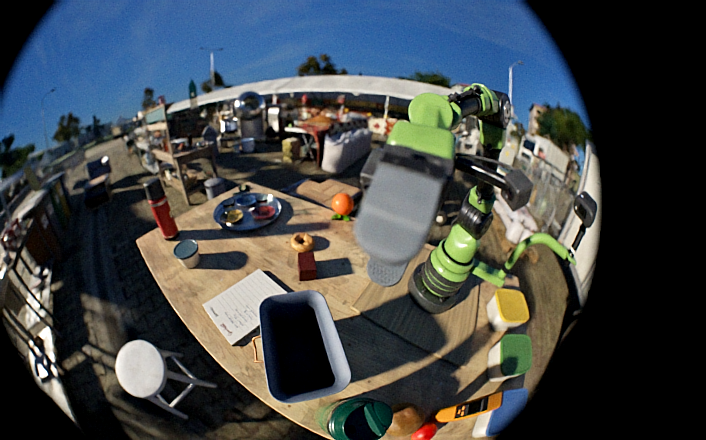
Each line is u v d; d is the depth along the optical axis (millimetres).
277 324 382
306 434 448
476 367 184
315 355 338
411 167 90
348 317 424
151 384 363
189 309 433
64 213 1775
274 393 185
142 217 2175
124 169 4488
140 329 892
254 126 5408
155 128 2168
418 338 324
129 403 367
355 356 328
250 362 324
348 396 243
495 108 141
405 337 337
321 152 3513
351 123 4336
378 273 161
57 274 971
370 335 370
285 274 563
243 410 572
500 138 171
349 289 503
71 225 1870
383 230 85
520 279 883
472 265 311
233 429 451
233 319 412
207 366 788
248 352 346
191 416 469
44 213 989
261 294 485
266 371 216
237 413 549
